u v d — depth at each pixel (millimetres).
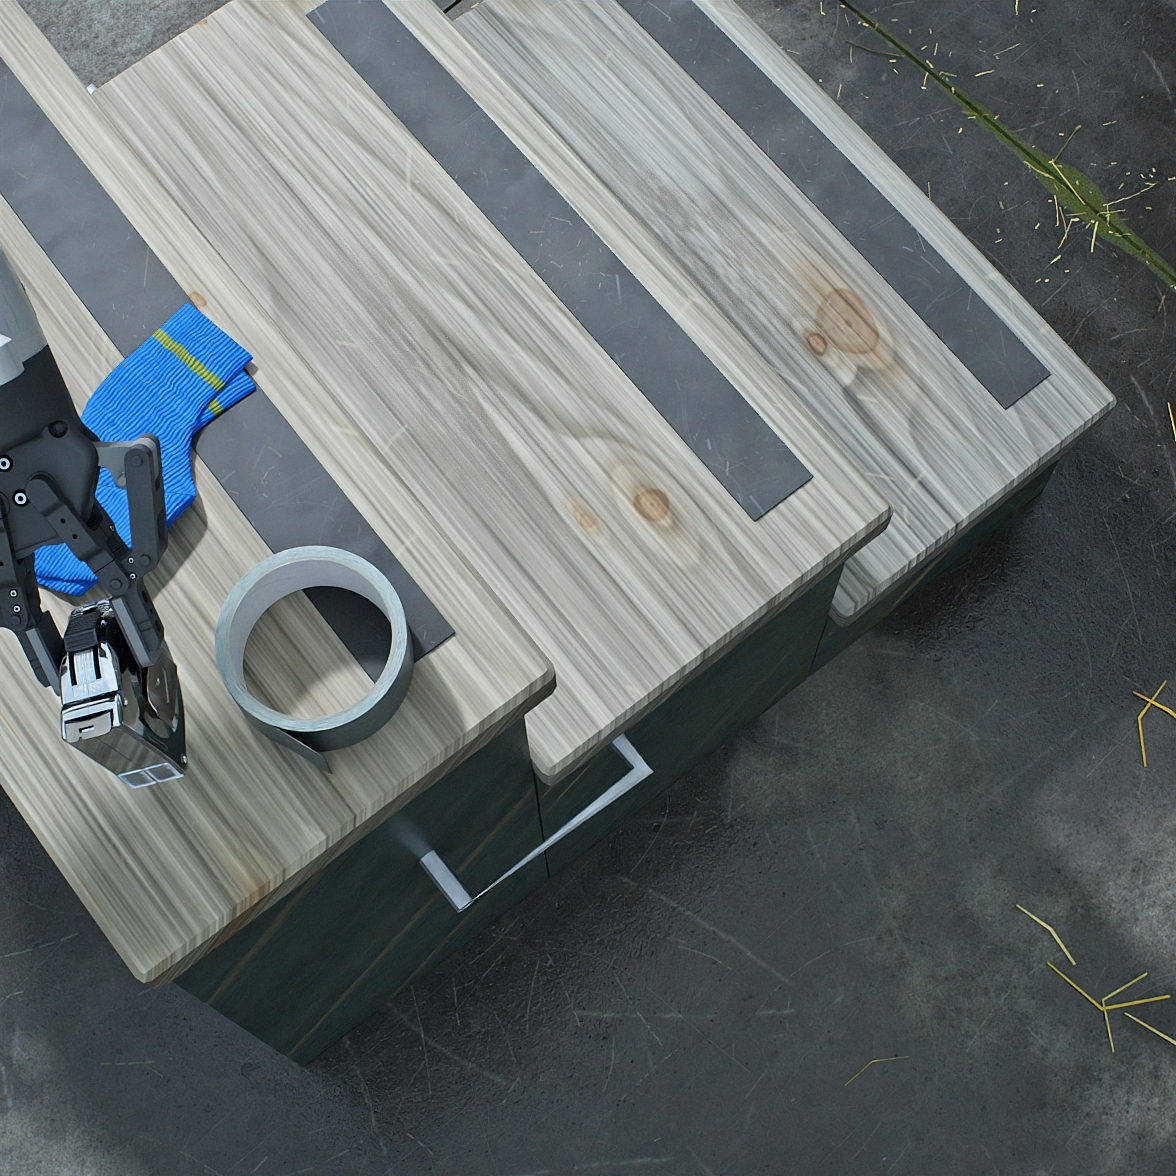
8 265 887
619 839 1632
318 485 1085
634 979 1596
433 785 1133
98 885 1019
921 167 1826
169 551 1076
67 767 1039
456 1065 1576
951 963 1596
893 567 1491
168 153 1383
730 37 1640
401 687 1029
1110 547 1707
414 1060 1577
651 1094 1567
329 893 1174
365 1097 1568
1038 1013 1582
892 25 1876
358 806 1031
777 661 1521
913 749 1653
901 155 1830
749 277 1568
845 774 1647
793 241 1578
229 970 1163
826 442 1307
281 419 1098
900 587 1623
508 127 1385
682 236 1580
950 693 1668
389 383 1324
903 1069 1570
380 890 1255
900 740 1655
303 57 1407
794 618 1434
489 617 1062
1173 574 1698
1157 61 1863
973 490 1510
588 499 1297
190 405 1095
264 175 1376
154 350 1106
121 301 1122
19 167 1152
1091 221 1807
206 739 1043
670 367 1324
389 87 1395
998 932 1604
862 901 1614
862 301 1561
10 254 1135
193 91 1399
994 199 1815
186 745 1042
